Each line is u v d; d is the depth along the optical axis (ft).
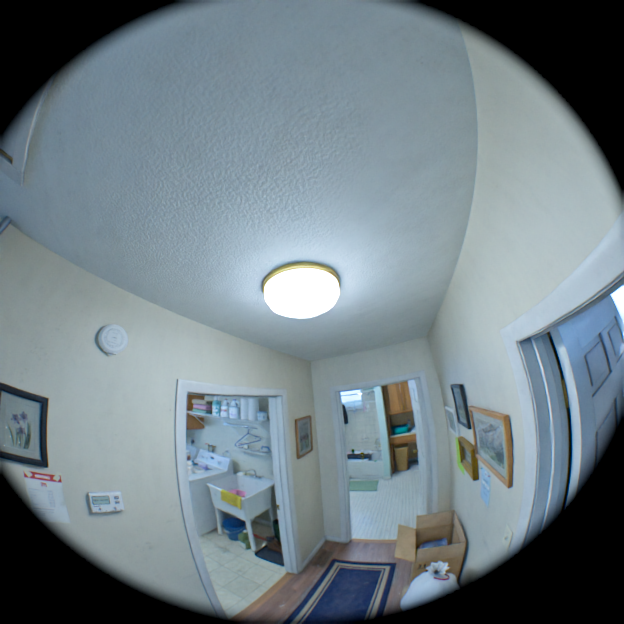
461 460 2.178
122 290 2.078
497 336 1.410
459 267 2.018
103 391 1.442
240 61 0.386
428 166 0.978
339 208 1.397
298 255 1.895
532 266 0.724
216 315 3.021
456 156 0.841
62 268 1.273
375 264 2.078
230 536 3.031
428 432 4.059
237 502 3.638
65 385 1.035
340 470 4.574
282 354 5.484
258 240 1.670
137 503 0.957
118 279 1.883
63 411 0.887
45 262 1.047
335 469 4.688
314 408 6.095
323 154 0.982
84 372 1.309
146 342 2.239
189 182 1.055
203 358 3.089
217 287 2.298
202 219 1.377
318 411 5.996
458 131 0.657
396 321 3.862
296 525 2.723
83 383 1.249
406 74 0.408
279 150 0.946
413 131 0.757
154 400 2.017
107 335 1.666
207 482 4.602
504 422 1.067
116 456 1.168
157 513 1.048
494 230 1.048
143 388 1.949
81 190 0.770
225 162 0.975
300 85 0.558
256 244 1.714
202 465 5.395
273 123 0.774
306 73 0.488
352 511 4.855
